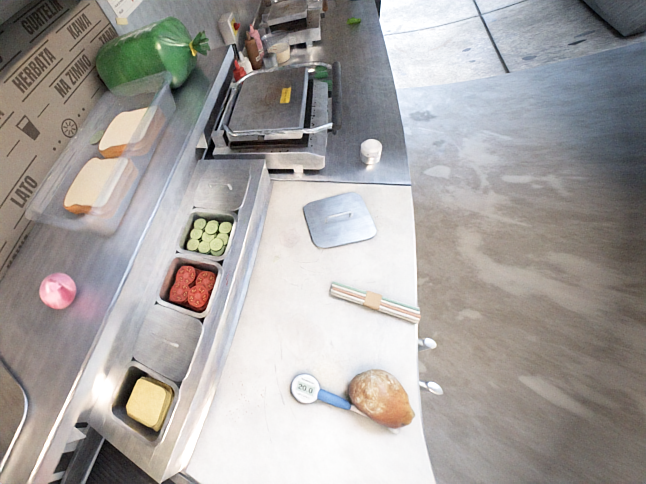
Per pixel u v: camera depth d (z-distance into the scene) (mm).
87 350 280
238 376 598
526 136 1182
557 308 867
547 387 799
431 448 814
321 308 591
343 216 679
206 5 994
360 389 421
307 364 537
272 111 832
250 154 889
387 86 844
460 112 1404
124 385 641
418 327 1002
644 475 722
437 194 1245
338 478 399
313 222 717
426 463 369
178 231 837
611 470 730
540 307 879
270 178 902
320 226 700
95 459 632
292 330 598
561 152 1098
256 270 735
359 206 668
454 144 1326
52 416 250
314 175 818
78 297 333
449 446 803
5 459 236
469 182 1188
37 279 397
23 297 389
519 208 1043
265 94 898
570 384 792
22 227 480
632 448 737
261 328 639
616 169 1014
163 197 361
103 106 617
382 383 403
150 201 370
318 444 438
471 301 955
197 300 689
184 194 916
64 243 414
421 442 380
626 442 741
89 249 376
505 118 1268
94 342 283
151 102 542
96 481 591
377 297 520
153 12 729
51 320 333
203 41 462
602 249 910
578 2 1481
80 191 422
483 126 1297
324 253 661
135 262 323
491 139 1242
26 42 451
